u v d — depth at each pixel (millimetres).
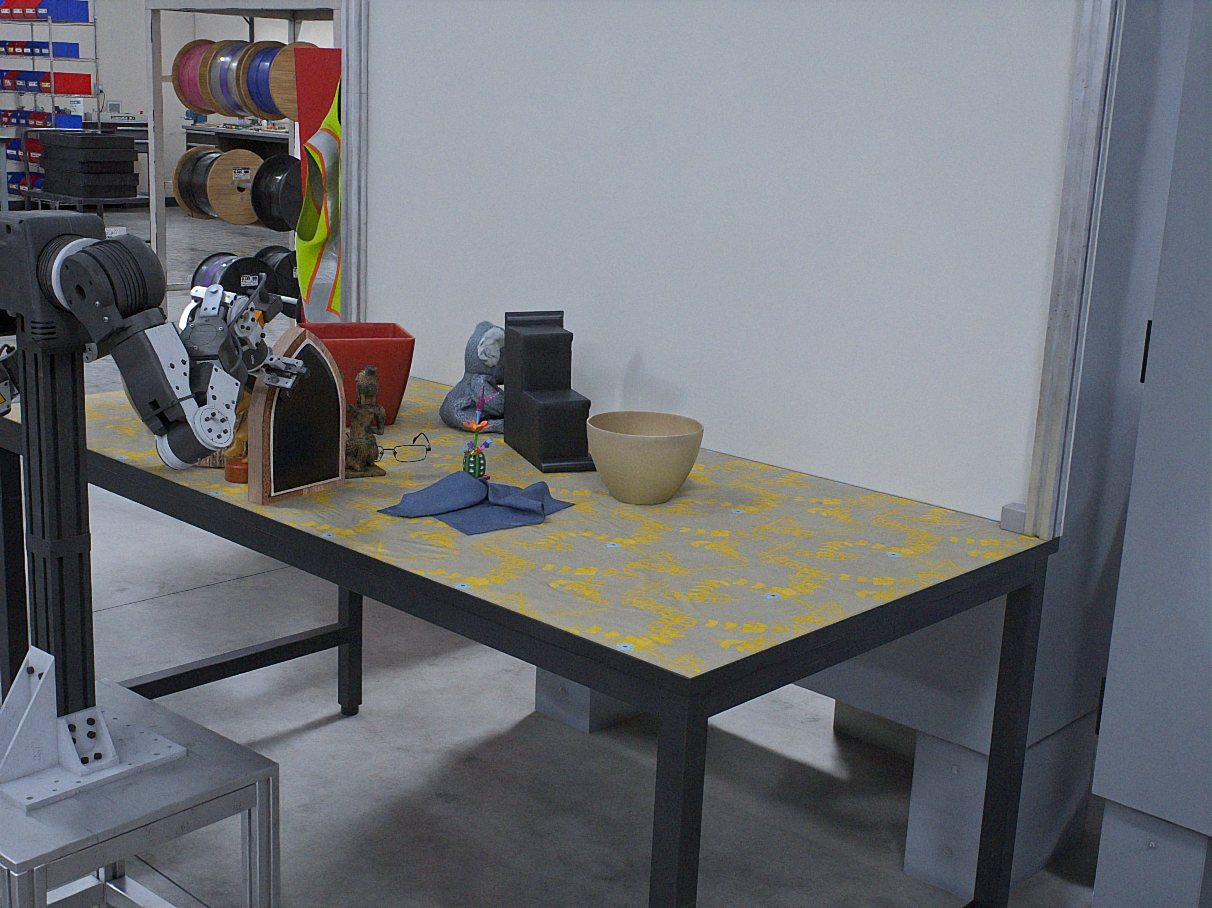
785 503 2360
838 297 2458
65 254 1900
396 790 3138
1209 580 2362
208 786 2091
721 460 2618
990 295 2270
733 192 2576
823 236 2462
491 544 2081
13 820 1974
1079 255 2123
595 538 2131
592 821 3044
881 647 2809
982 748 2688
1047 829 2915
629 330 2785
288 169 5134
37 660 2094
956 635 2693
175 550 4638
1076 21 2120
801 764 3348
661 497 2305
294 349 2211
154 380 1867
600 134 2767
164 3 5316
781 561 2064
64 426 2025
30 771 2082
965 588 2062
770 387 2579
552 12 2807
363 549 2033
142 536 4761
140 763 2129
